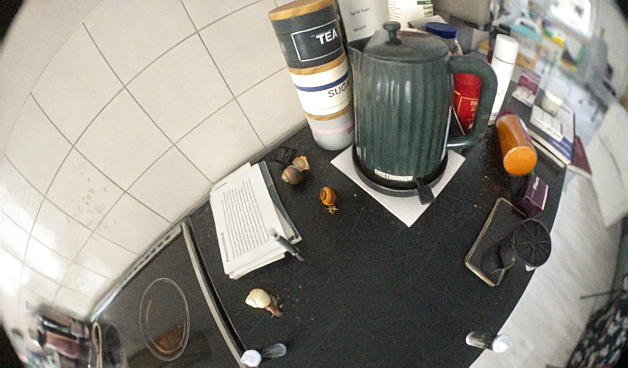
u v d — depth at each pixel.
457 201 0.331
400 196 0.353
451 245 0.294
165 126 0.322
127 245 0.380
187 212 0.462
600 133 0.621
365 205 0.375
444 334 0.223
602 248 0.525
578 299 0.498
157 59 0.245
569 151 0.258
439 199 0.343
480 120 0.248
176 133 0.345
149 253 0.401
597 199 0.716
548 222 0.245
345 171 0.419
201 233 0.425
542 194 0.244
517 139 0.273
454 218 0.317
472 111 0.320
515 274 0.229
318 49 0.279
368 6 0.334
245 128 0.442
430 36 0.207
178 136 0.351
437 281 0.271
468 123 0.345
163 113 0.306
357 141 0.356
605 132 0.551
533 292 0.724
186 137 0.364
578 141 0.470
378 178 0.358
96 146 0.238
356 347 0.247
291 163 0.472
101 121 0.226
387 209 0.360
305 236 0.368
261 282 0.337
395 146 0.281
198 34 0.264
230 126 0.415
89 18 0.112
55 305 0.212
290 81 0.438
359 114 0.294
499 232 0.270
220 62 0.321
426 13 0.292
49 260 0.197
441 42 0.196
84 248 0.285
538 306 0.660
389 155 0.303
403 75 0.204
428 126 0.247
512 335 0.647
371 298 0.285
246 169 0.460
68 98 0.155
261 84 0.401
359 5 0.323
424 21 0.295
